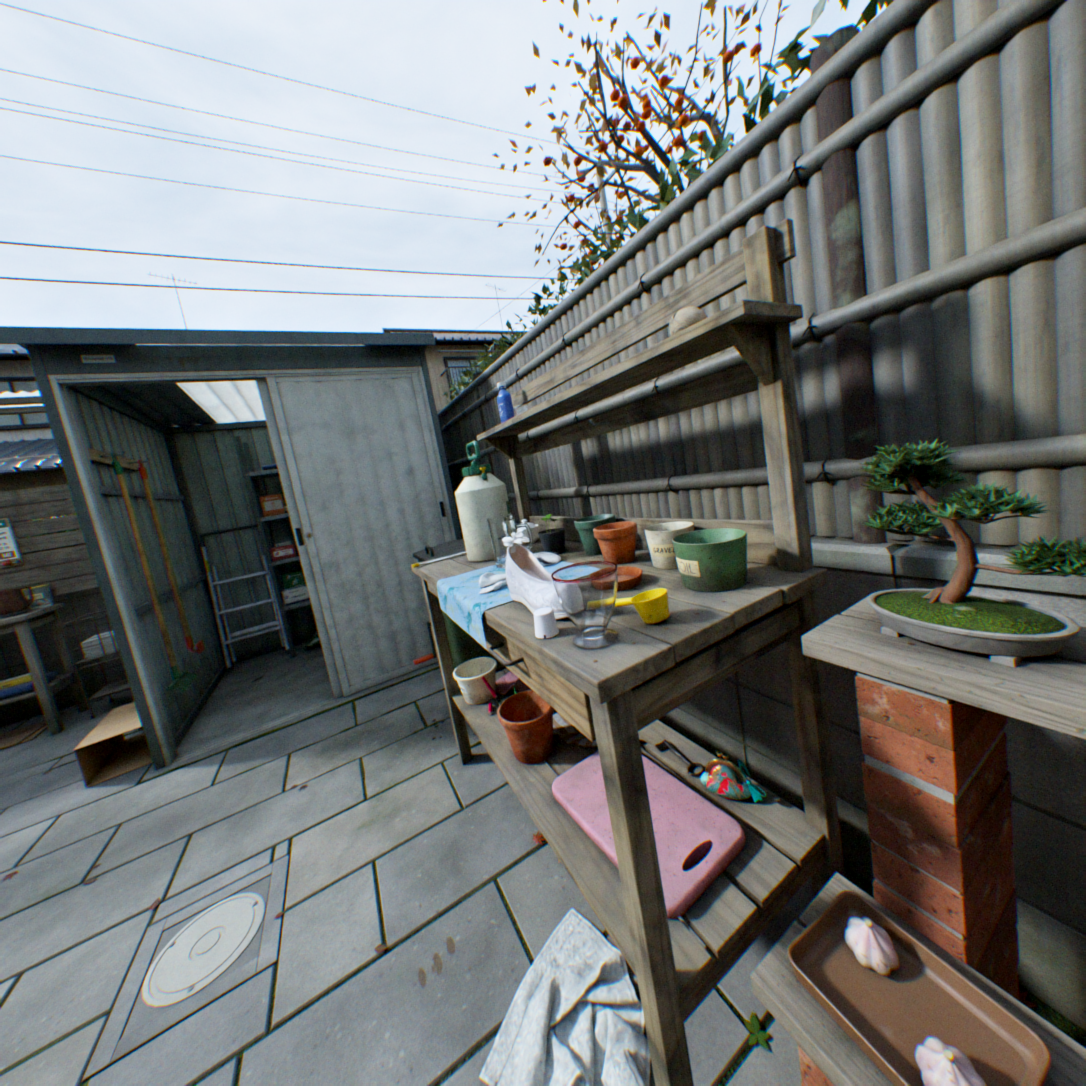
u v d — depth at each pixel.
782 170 0.839
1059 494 0.611
